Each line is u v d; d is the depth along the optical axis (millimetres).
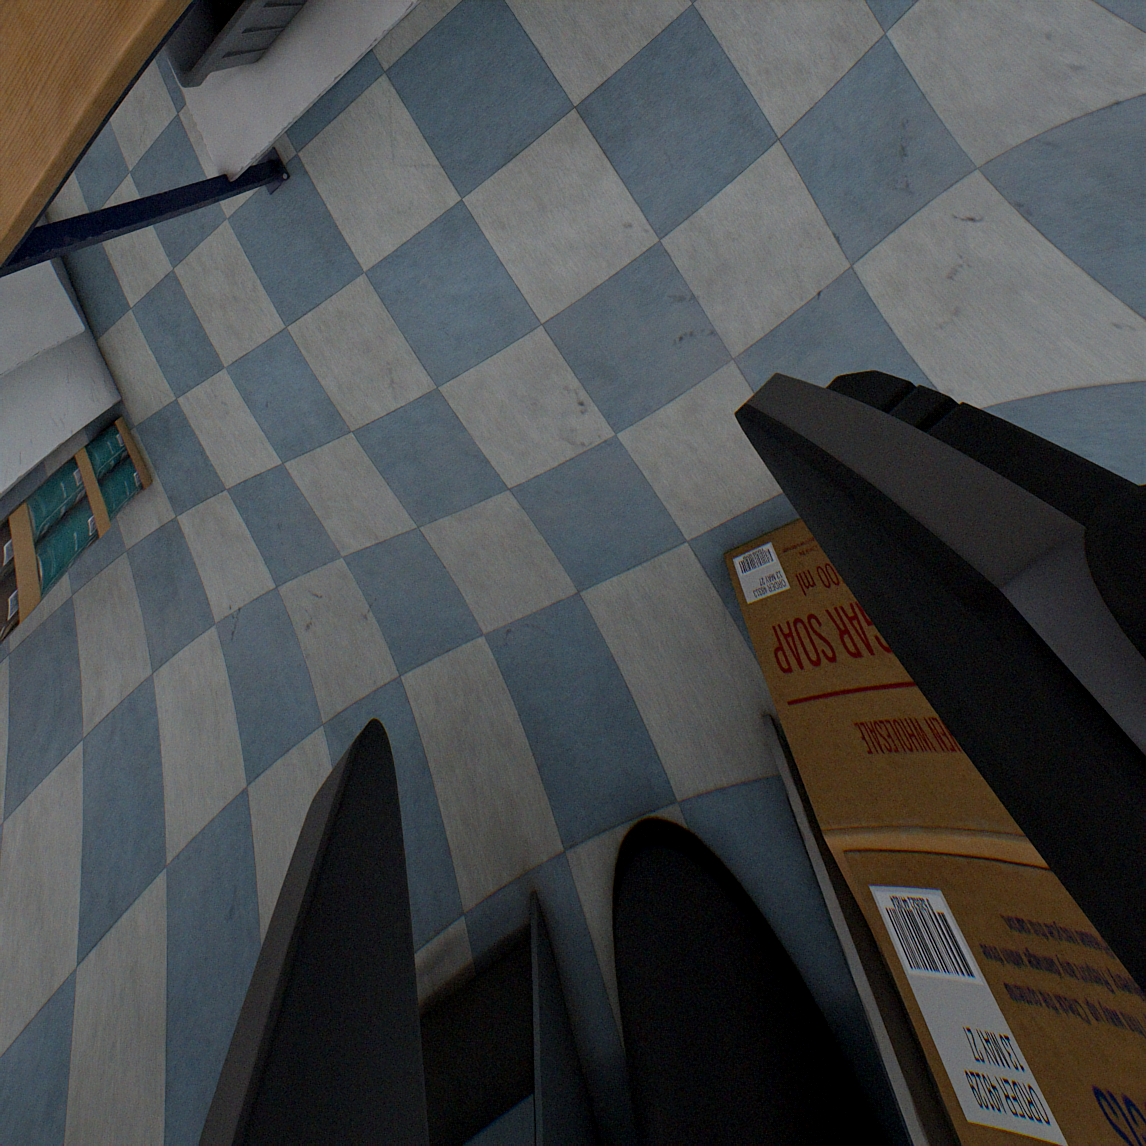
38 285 1295
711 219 919
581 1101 910
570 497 960
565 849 934
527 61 1045
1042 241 735
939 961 578
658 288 942
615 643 911
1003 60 758
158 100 1349
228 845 1186
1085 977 554
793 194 871
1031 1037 552
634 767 896
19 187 409
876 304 802
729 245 904
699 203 928
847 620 703
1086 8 733
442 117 1093
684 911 832
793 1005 808
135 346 1372
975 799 600
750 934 824
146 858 1261
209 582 1259
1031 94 745
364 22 959
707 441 883
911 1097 674
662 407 919
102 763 1335
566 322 993
